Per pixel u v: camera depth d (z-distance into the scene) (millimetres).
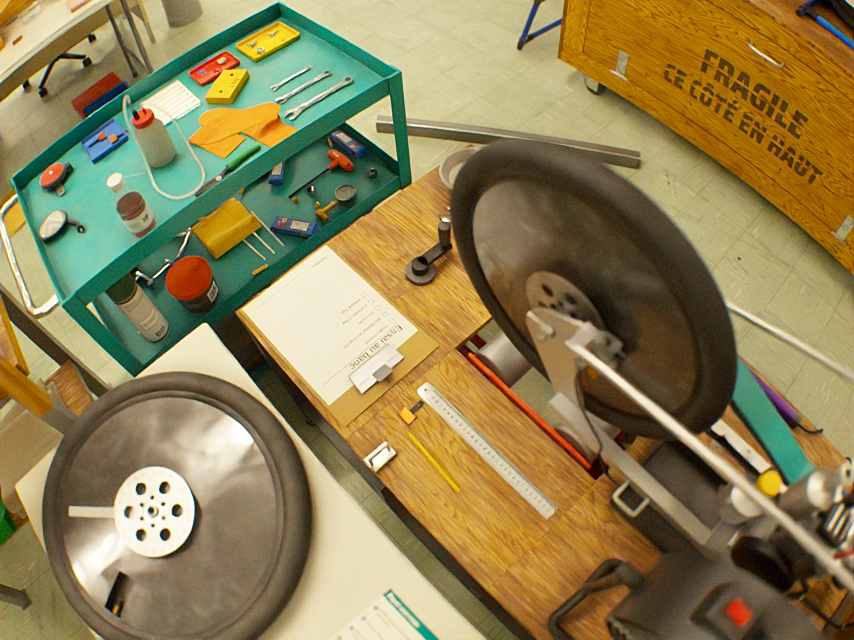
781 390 1668
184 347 985
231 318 1503
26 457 1275
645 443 994
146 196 1082
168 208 1062
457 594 1447
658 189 2065
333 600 781
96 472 842
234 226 1390
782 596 453
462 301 1146
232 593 755
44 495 813
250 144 1131
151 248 1005
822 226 1734
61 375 1456
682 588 528
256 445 864
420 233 1228
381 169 1480
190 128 1170
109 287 1060
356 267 1193
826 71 1338
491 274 917
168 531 796
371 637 753
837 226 1673
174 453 857
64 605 1406
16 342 927
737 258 1910
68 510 811
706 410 664
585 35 2070
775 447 674
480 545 926
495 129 2146
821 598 814
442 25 2598
